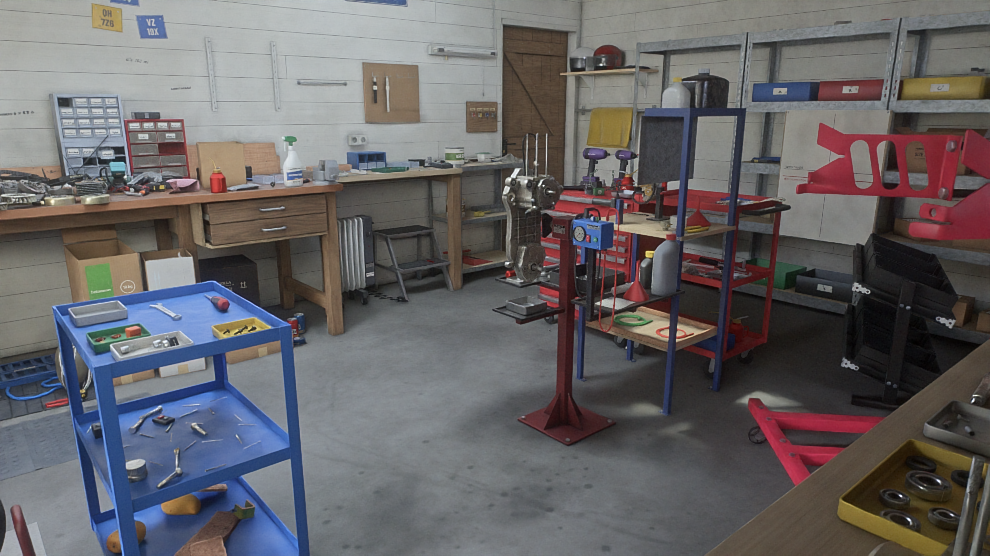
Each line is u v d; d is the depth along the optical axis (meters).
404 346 3.727
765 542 0.629
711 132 5.065
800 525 0.654
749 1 4.674
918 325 3.640
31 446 2.611
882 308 3.723
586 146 6.048
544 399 3.042
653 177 2.863
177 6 3.771
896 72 3.704
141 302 1.872
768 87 4.316
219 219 3.314
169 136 3.717
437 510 2.199
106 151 3.442
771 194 4.781
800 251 4.687
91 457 1.634
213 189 3.291
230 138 4.102
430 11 4.849
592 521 2.140
